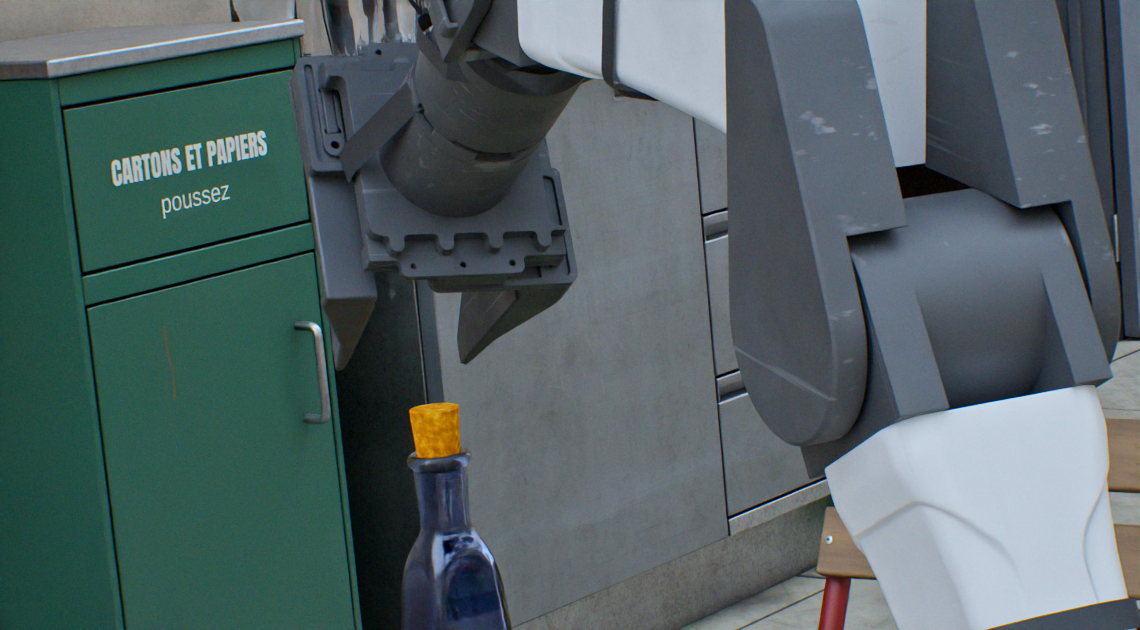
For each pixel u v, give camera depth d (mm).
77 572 3571
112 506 3533
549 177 1189
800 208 788
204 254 3639
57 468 3558
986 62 813
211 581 3666
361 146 1137
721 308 4363
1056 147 815
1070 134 817
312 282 3790
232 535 3692
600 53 946
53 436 3551
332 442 3829
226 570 3686
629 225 4183
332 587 3837
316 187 1162
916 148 850
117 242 3528
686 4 885
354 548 4038
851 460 809
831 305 783
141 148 3553
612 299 4158
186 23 4160
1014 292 803
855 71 797
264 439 3731
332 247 1154
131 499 3557
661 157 4237
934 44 838
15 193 3511
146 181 3561
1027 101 814
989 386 811
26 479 3597
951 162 839
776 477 4488
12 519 3628
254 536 3722
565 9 959
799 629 4365
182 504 3623
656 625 4383
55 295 3501
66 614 3598
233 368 3684
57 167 3457
